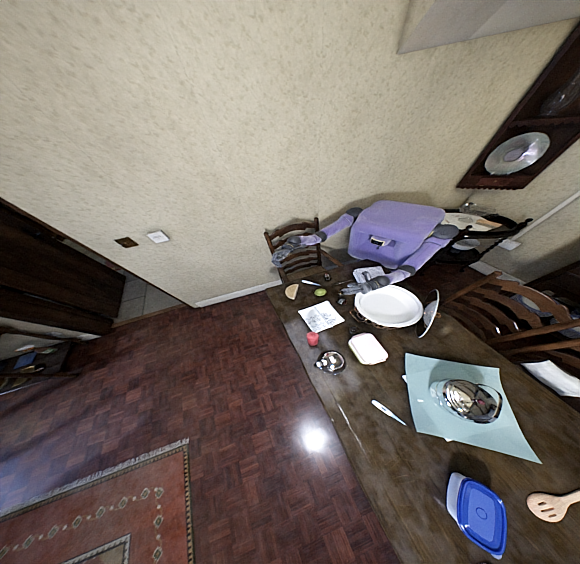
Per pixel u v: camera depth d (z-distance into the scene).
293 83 0.739
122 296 2.326
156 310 2.095
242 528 0.966
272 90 0.739
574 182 1.195
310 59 0.696
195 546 0.943
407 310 0.948
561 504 0.510
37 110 0.618
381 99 0.870
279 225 1.363
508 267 1.722
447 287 1.862
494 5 0.663
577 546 0.472
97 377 1.626
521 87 1.008
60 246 1.894
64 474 1.197
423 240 0.937
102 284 2.133
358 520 0.941
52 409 1.483
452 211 1.651
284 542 0.921
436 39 0.734
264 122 0.819
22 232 1.624
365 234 1.120
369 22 0.660
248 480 1.084
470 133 1.161
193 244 1.287
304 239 0.957
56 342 1.793
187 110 0.719
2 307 1.284
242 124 0.803
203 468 1.142
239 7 0.562
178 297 1.785
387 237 1.009
